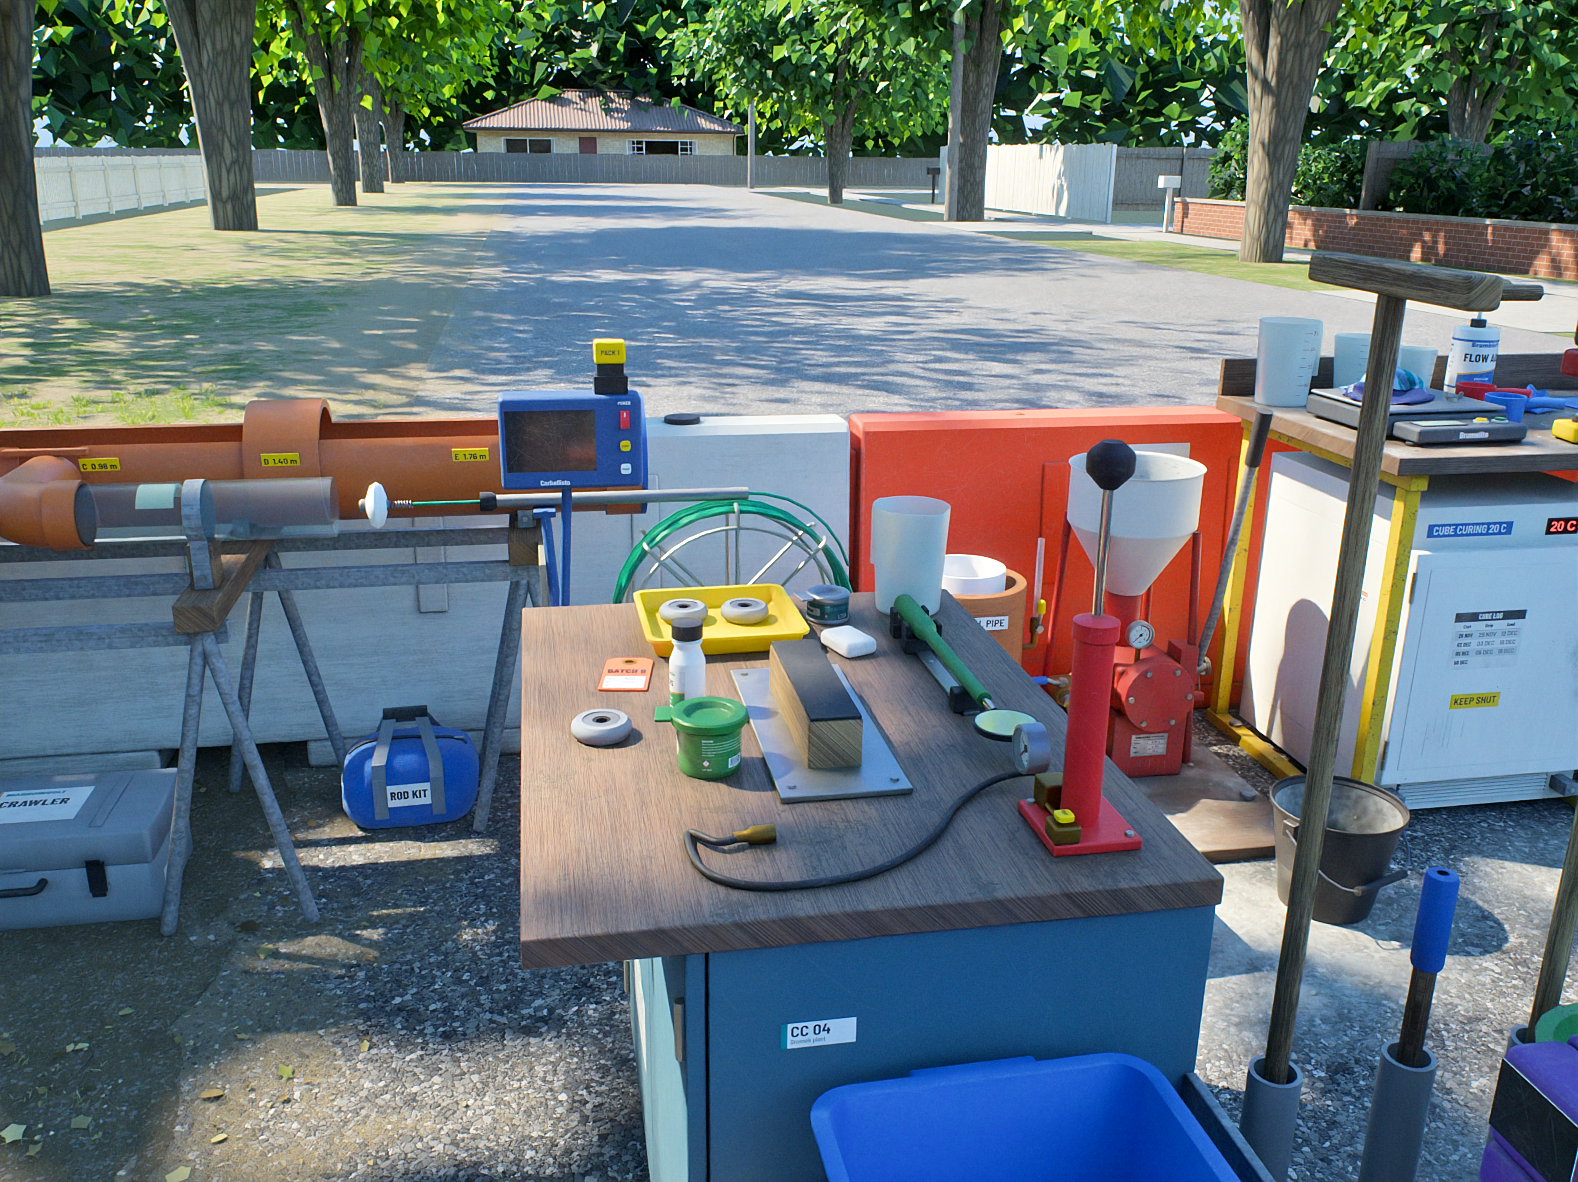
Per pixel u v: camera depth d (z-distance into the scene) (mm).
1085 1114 1219
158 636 2343
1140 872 1241
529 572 2735
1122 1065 1211
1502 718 2929
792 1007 1204
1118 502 3001
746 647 1766
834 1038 1222
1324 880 2564
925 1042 1243
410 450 2657
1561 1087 646
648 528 3274
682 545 2467
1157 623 3552
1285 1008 1490
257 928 2540
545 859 1251
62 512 2263
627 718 1517
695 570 3327
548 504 2459
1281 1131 1521
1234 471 3525
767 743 1484
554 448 2263
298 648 2983
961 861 1256
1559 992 1557
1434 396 2914
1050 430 3411
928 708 1605
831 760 1426
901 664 1743
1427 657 2843
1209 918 1258
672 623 1554
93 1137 1996
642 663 1727
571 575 3272
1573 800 3088
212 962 2431
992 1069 1202
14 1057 2175
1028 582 3498
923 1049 1245
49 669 3075
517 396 2237
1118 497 2998
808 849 1275
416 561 3192
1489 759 2958
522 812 1340
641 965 1811
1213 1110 1258
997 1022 1251
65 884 2515
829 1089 1239
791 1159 1256
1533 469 2682
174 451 2580
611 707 1596
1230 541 2962
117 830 2509
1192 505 3031
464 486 2695
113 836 2504
